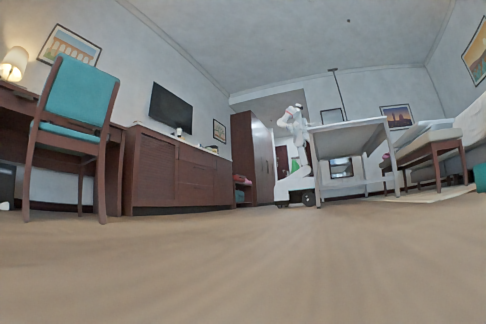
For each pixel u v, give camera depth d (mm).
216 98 4345
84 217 1021
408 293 105
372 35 2518
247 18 2537
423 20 1655
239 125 4767
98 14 1524
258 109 5228
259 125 5230
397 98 3137
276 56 3482
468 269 72
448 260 116
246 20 2580
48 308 82
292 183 2463
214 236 611
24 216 424
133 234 593
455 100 1992
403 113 3041
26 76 877
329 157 3202
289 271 252
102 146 886
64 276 162
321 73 3938
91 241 401
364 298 131
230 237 584
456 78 1751
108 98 905
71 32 1233
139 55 2261
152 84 2508
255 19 2558
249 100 4723
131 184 1500
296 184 2432
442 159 1254
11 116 621
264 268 278
